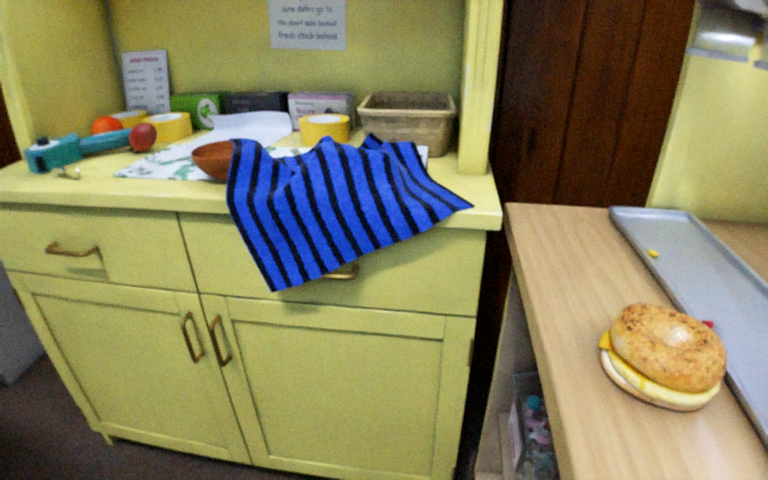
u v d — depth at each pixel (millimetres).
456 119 1059
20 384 1352
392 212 622
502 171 1129
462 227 626
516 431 782
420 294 714
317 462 1015
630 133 1035
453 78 1012
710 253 538
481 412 1341
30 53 801
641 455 283
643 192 1105
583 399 332
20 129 825
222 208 662
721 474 262
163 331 854
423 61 1001
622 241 576
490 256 1263
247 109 1022
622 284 481
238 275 744
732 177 606
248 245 677
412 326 750
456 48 977
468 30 681
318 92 1030
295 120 1023
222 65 1061
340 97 978
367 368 826
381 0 945
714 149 590
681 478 263
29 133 832
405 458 961
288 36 1007
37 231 761
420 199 647
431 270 687
